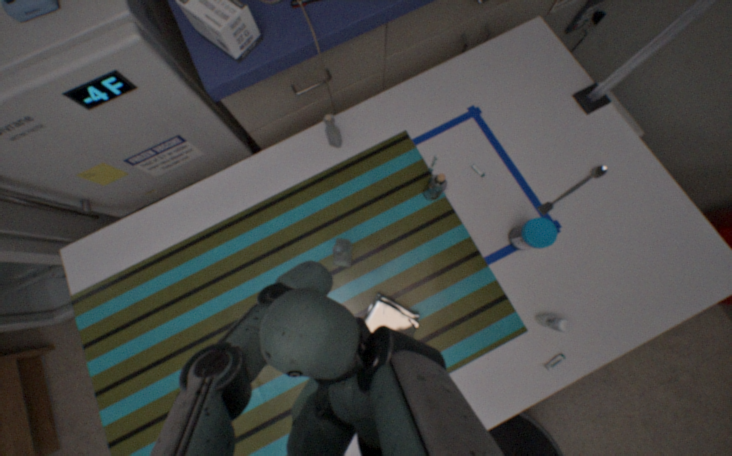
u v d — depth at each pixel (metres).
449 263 0.592
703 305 0.549
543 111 0.652
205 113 0.692
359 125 0.671
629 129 0.631
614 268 0.573
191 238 0.636
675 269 0.566
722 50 0.907
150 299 0.613
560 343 0.550
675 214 0.588
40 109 0.515
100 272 0.633
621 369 1.215
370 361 0.073
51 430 1.269
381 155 0.651
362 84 0.829
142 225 0.650
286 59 0.585
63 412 1.308
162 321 0.601
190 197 0.658
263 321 0.069
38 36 0.490
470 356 0.553
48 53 0.492
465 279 0.584
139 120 0.627
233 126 0.857
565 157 0.626
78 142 0.608
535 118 0.649
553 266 0.580
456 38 0.834
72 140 0.598
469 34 0.845
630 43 1.122
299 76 0.693
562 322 0.490
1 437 1.074
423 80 0.686
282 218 0.633
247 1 0.606
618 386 1.202
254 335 0.097
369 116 0.675
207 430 0.070
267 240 0.625
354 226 0.620
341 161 0.655
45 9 0.489
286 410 0.552
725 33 0.885
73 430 1.290
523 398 0.534
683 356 1.211
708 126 1.020
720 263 0.563
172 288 0.615
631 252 0.577
